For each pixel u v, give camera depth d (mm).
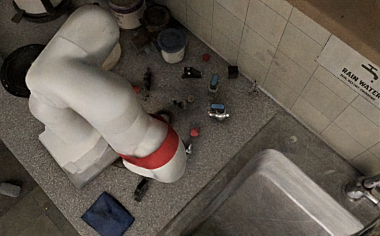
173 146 572
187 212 863
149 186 891
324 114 845
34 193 1801
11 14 1101
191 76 999
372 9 363
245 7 785
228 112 927
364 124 758
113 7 980
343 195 867
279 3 693
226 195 1004
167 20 987
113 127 487
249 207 1033
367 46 349
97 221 850
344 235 955
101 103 456
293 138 901
